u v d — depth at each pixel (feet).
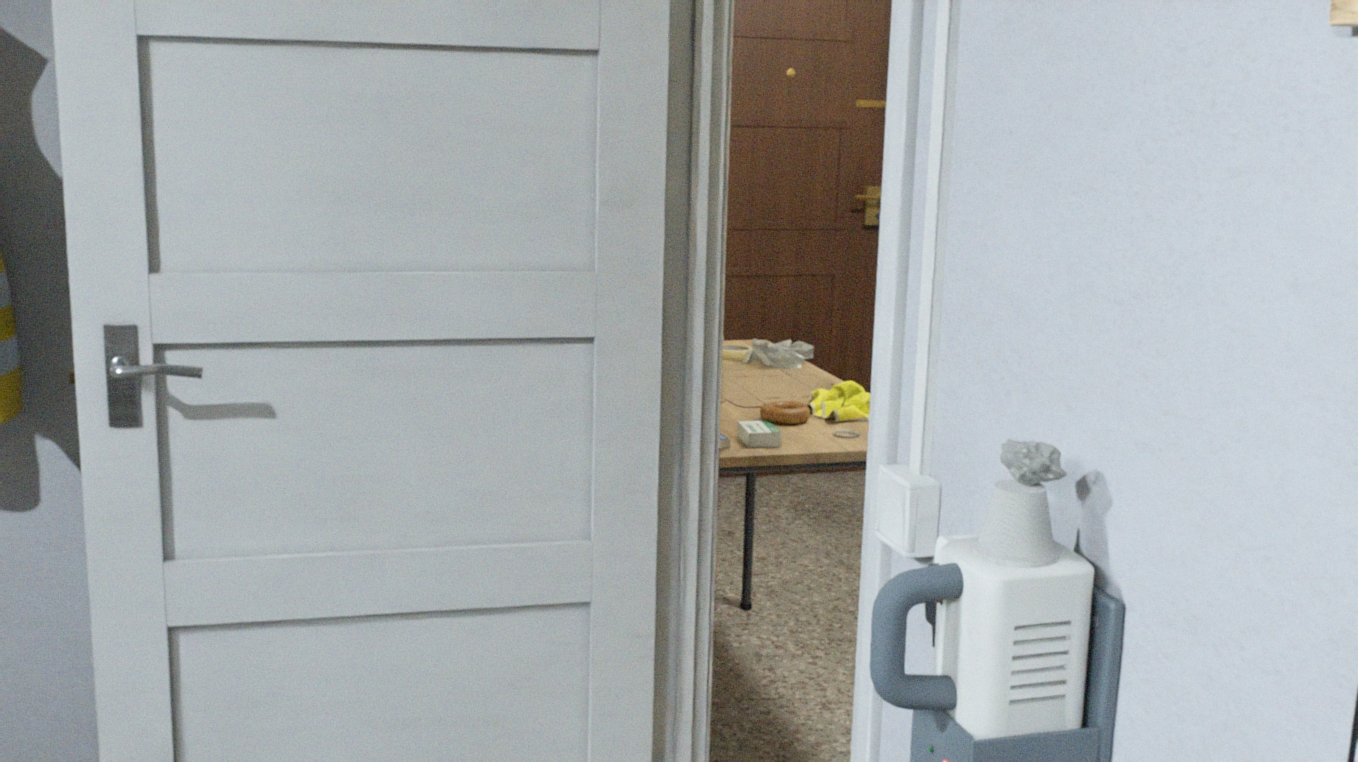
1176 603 3.029
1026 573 3.153
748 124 16.457
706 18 6.970
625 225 6.973
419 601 7.126
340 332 6.760
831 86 16.651
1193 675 2.978
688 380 7.334
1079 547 3.399
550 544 7.226
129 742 6.931
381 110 6.636
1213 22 2.850
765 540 14.960
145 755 6.963
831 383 10.764
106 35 6.255
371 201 6.711
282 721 7.136
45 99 7.009
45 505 7.404
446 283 6.829
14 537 7.396
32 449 7.330
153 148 6.439
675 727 7.744
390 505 7.036
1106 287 3.254
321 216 6.672
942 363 4.091
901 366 4.357
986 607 3.157
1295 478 2.655
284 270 6.684
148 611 6.821
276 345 6.747
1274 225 2.691
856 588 13.570
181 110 6.434
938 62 3.971
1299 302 2.631
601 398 7.127
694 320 7.276
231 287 6.601
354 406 6.893
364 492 6.992
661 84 6.870
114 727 6.899
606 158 6.882
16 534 7.395
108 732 6.897
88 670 7.638
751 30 16.238
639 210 6.973
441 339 6.924
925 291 4.096
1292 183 2.639
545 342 7.048
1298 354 2.637
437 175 6.758
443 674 7.283
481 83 6.717
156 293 6.529
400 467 7.008
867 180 17.014
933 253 4.044
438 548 7.113
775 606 13.035
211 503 6.830
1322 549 2.591
